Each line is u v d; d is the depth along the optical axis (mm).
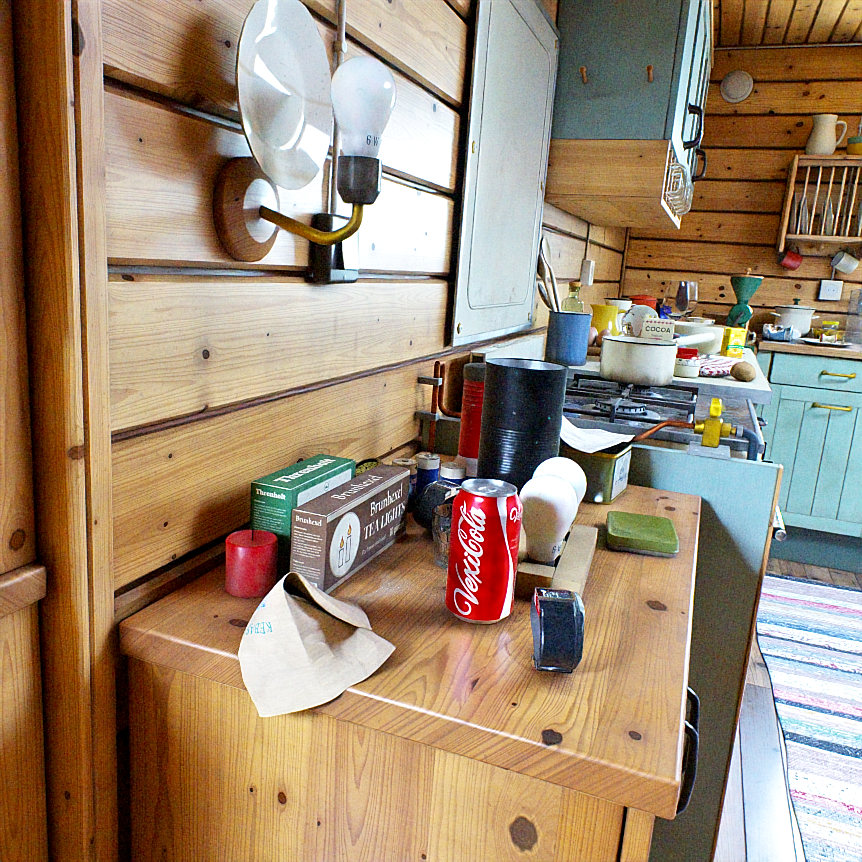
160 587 708
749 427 1391
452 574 670
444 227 1286
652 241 3631
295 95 722
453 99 1245
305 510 700
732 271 3528
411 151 1111
